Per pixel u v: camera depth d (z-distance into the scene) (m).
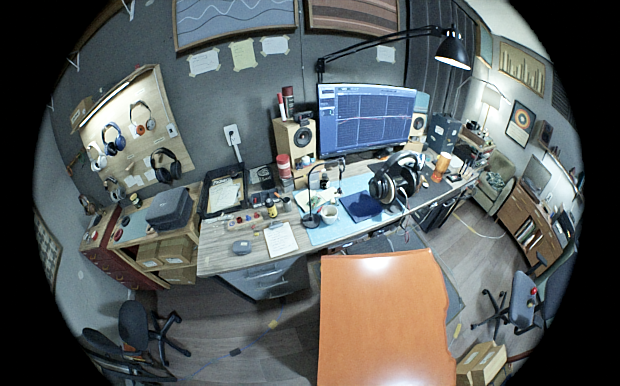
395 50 0.737
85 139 0.337
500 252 0.973
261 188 0.850
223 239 0.630
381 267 0.493
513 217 0.948
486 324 0.525
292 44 0.625
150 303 0.857
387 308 0.388
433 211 1.193
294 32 0.581
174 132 0.661
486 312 0.611
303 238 0.629
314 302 1.040
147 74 0.417
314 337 0.845
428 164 0.970
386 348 0.295
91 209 0.485
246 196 0.765
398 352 0.276
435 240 1.301
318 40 0.638
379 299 0.414
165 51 0.407
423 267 0.466
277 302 1.045
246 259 0.565
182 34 0.367
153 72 0.429
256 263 0.554
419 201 0.725
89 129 0.333
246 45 0.564
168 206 0.620
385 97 0.695
